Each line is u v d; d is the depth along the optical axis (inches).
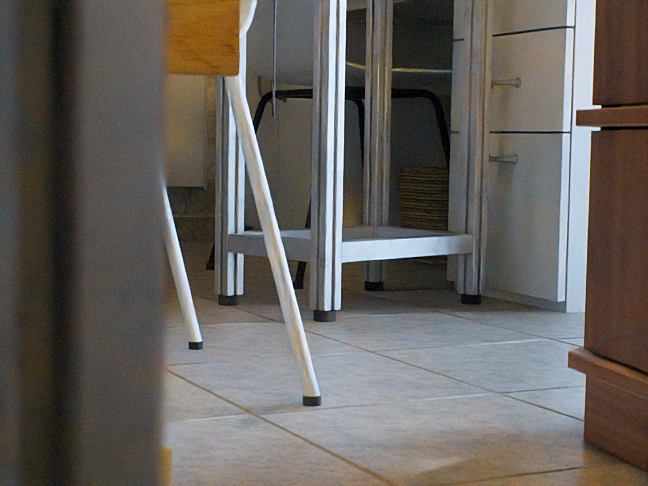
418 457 49.37
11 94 7.57
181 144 147.01
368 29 102.97
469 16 95.17
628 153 48.47
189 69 41.88
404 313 91.00
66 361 7.92
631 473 47.56
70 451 7.92
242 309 91.79
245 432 53.09
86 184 7.78
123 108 7.84
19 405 8.00
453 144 104.51
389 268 123.45
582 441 52.54
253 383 63.82
